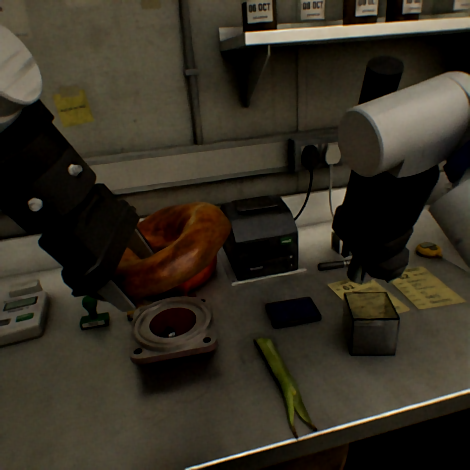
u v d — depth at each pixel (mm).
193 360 657
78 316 805
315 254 976
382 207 389
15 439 540
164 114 960
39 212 333
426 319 708
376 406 543
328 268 895
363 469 1351
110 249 389
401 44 1033
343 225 500
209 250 452
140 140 972
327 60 1003
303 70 996
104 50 875
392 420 538
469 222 296
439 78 338
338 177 1148
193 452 501
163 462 491
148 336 644
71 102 901
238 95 985
